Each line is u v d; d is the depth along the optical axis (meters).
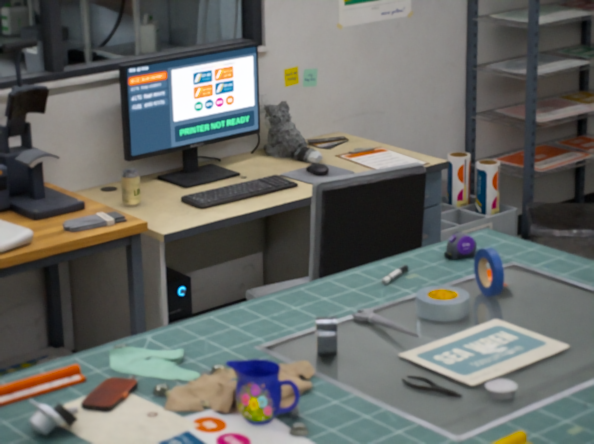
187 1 10.111
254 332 3.559
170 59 5.286
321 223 4.600
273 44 5.802
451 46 6.466
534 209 6.304
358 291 3.821
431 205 5.663
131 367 3.348
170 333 3.564
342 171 5.515
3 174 4.854
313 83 5.985
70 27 11.432
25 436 3.029
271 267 5.985
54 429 3.058
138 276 4.839
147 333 3.567
